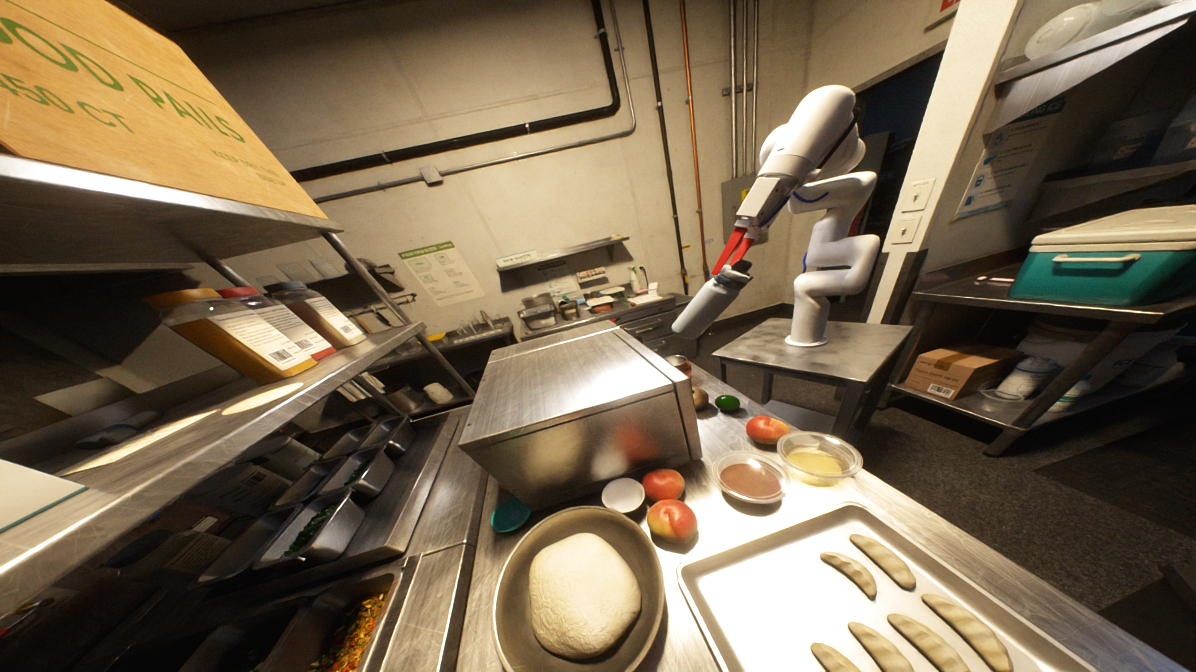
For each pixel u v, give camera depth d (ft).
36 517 0.698
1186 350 3.530
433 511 2.109
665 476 1.689
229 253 2.015
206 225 1.413
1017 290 2.996
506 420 1.461
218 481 2.314
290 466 2.757
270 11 4.446
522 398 1.652
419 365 8.601
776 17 5.883
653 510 1.516
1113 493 3.224
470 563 1.752
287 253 6.324
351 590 1.717
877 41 5.321
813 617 1.126
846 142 1.413
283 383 1.495
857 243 2.361
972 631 0.964
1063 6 2.295
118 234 1.271
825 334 3.267
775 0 5.732
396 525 1.835
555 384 1.726
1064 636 0.949
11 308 5.462
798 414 4.329
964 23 2.447
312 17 4.625
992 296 3.195
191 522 4.679
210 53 4.607
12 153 0.808
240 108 5.001
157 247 1.551
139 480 0.763
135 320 6.405
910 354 4.281
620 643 1.137
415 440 3.069
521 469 1.561
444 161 6.023
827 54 6.063
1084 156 3.194
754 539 1.376
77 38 1.093
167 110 1.301
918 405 5.057
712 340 9.675
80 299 5.988
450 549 1.781
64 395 1.294
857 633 1.032
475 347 8.673
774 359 3.013
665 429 1.647
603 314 6.548
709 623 1.154
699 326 1.944
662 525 1.432
